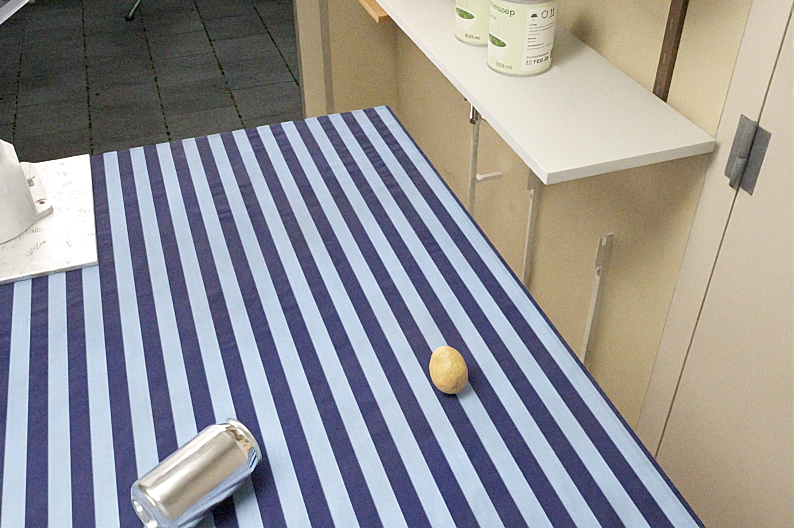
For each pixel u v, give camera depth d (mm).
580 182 1432
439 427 830
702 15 1032
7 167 1070
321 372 895
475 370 895
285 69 3658
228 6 4321
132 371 900
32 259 1054
